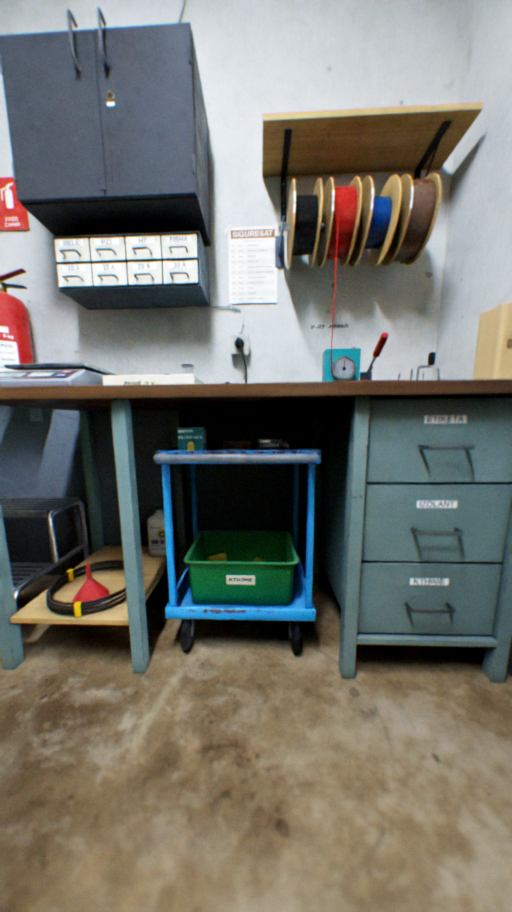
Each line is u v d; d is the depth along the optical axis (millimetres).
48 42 879
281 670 898
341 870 495
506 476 767
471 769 637
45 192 946
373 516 799
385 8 1058
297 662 928
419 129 974
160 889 476
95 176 933
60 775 633
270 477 1359
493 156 932
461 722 738
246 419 1319
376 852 515
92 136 915
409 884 479
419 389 696
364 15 1064
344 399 818
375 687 838
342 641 857
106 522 1428
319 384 703
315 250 1013
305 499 1369
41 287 1262
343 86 1102
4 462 1399
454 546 803
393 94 1099
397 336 1237
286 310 1238
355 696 811
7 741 703
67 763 656
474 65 1013
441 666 908
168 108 895
